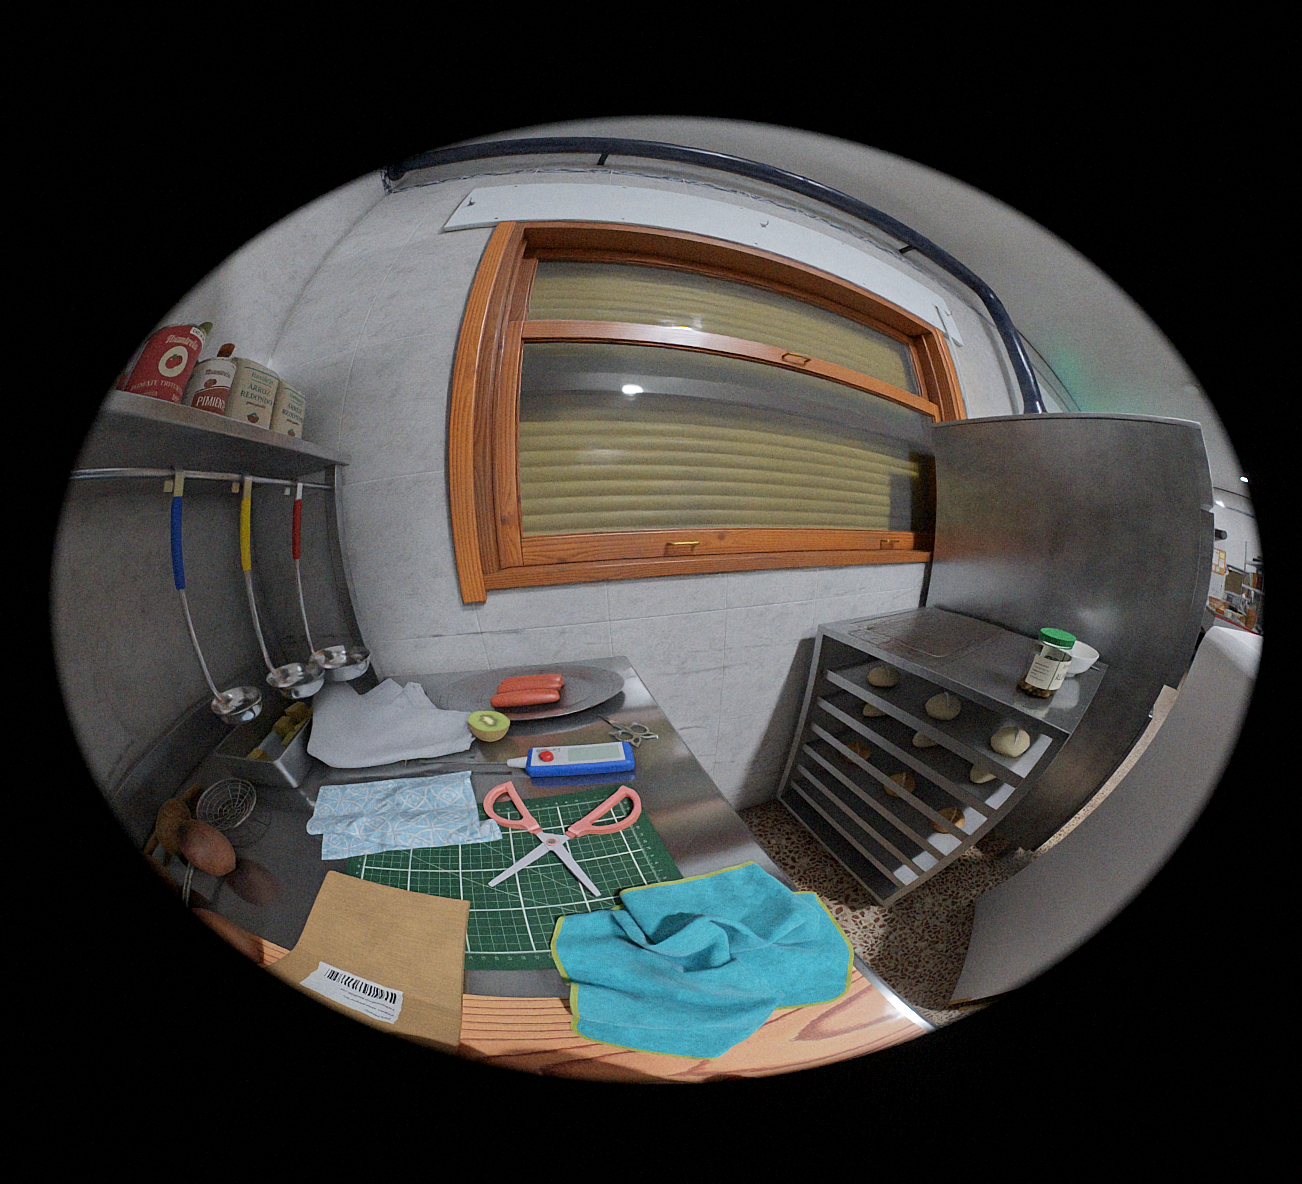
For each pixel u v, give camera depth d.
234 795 0.162
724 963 0.094
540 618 0.672
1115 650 0.363
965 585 0.820
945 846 0.436
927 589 0.998
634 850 0.238
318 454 0.341
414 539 0.557
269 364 0.289
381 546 0.539
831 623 0.818
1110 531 0.358
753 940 0.113
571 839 0.249
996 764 0.369
